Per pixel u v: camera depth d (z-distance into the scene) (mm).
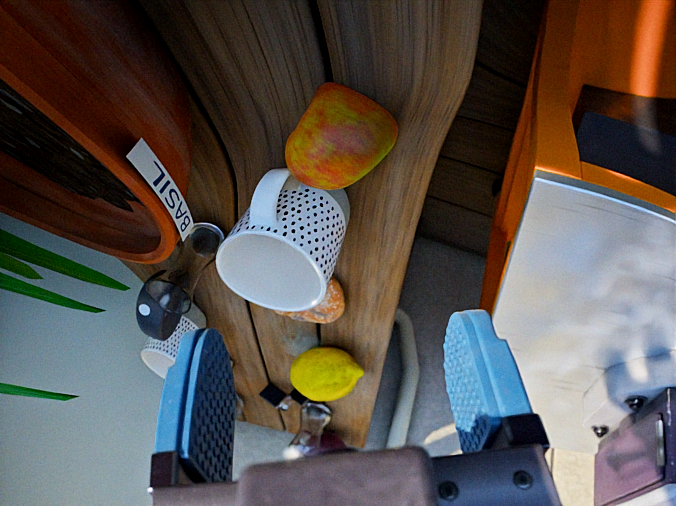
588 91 563
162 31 230
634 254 345
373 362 570
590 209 310
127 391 503
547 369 541
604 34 538
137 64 209
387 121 209
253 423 902
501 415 111
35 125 203
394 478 66
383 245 367
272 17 207
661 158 583
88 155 204
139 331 498
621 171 648
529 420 109
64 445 448
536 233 342
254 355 598
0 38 168
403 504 64
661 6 531
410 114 235
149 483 81
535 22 680
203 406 104
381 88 214
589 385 565
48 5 188
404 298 1185
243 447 918
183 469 91
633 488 473
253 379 679
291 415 818
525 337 482
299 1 201
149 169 184
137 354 507
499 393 114
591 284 389
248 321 512
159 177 188
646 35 541
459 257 1299
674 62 557
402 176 295
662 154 574
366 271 402
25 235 397
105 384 463
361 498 63
